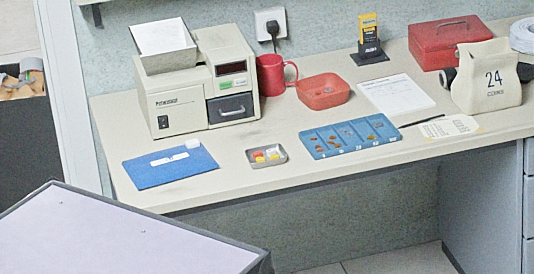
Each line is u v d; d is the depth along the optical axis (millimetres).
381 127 3330
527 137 3313
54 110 3696
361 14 3642
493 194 3577
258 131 3377
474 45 3390
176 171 3189
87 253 2409
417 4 3785
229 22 3656
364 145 3242
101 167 3762
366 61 3671
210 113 3377
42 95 4260
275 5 3668
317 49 3768
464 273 3967
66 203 2575
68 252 2418
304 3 3689
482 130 3281
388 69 3632
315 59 3729
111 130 3451
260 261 2335
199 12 3618
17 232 2495
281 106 3490
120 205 2544
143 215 2510
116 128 3459
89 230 2479
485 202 3654
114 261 2378
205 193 3125
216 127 3402
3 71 4508
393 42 3786
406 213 4121
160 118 3337
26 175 4413
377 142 3250
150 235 2445
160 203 3102
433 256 4122
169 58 3310
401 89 3501
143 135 3411
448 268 4058
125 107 3563
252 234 4005
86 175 3745
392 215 4110
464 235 3896
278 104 3502
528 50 3615
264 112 3468
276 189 3167
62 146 3754
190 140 3294
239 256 2357
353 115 3411
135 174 3198
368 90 3512
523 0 3872
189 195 3123
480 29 3620
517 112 3350
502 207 3526
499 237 3596
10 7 6264
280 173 3178
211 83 3339
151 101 3318
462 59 3365
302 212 4016
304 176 3171
